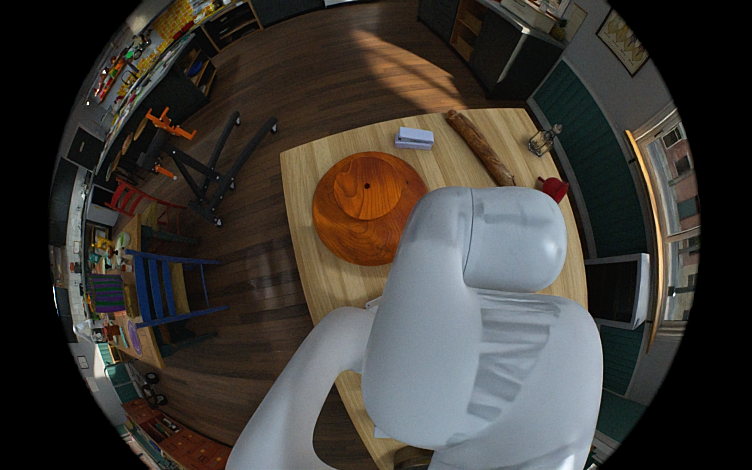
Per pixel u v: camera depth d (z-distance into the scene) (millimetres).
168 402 1070
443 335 57
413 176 488
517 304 63
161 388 1113
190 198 1490
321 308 473
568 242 468
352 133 544
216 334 1256
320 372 139
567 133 1182
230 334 1278
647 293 363
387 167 387
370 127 545
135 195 1598
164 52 1099
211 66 1613
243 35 1922
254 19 1687
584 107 841
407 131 481
